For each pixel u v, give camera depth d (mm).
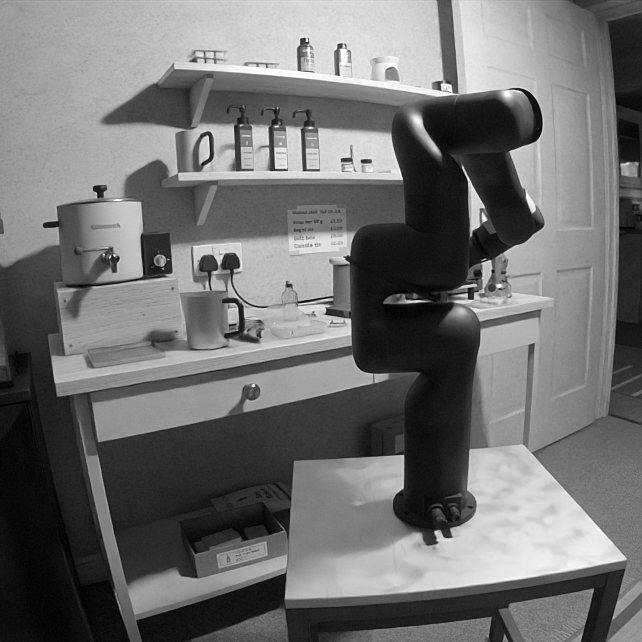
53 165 1214
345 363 1126
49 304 1258
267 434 1632
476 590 562
